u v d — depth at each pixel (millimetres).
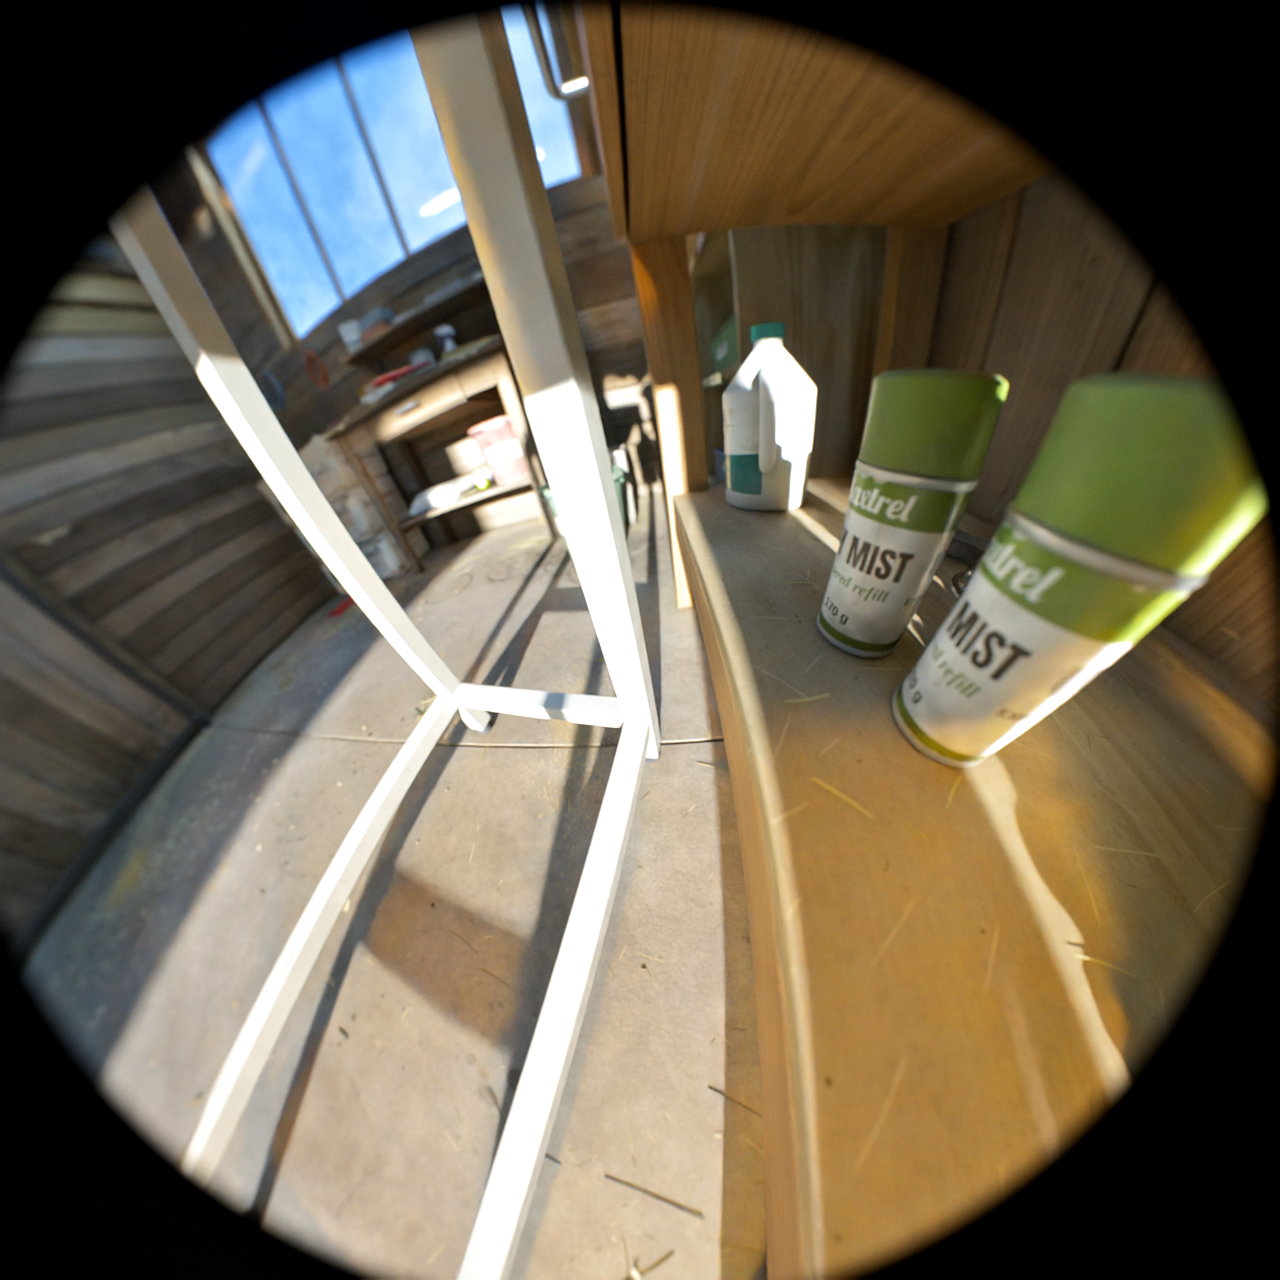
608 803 294
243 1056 111
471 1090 174
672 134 89
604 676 619
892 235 178
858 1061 50
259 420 170
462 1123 148
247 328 751
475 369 820
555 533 1328
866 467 115
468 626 909
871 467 112
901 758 124
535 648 741
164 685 791
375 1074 177
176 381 658
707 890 311
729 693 215
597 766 474
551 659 696
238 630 1183
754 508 393
